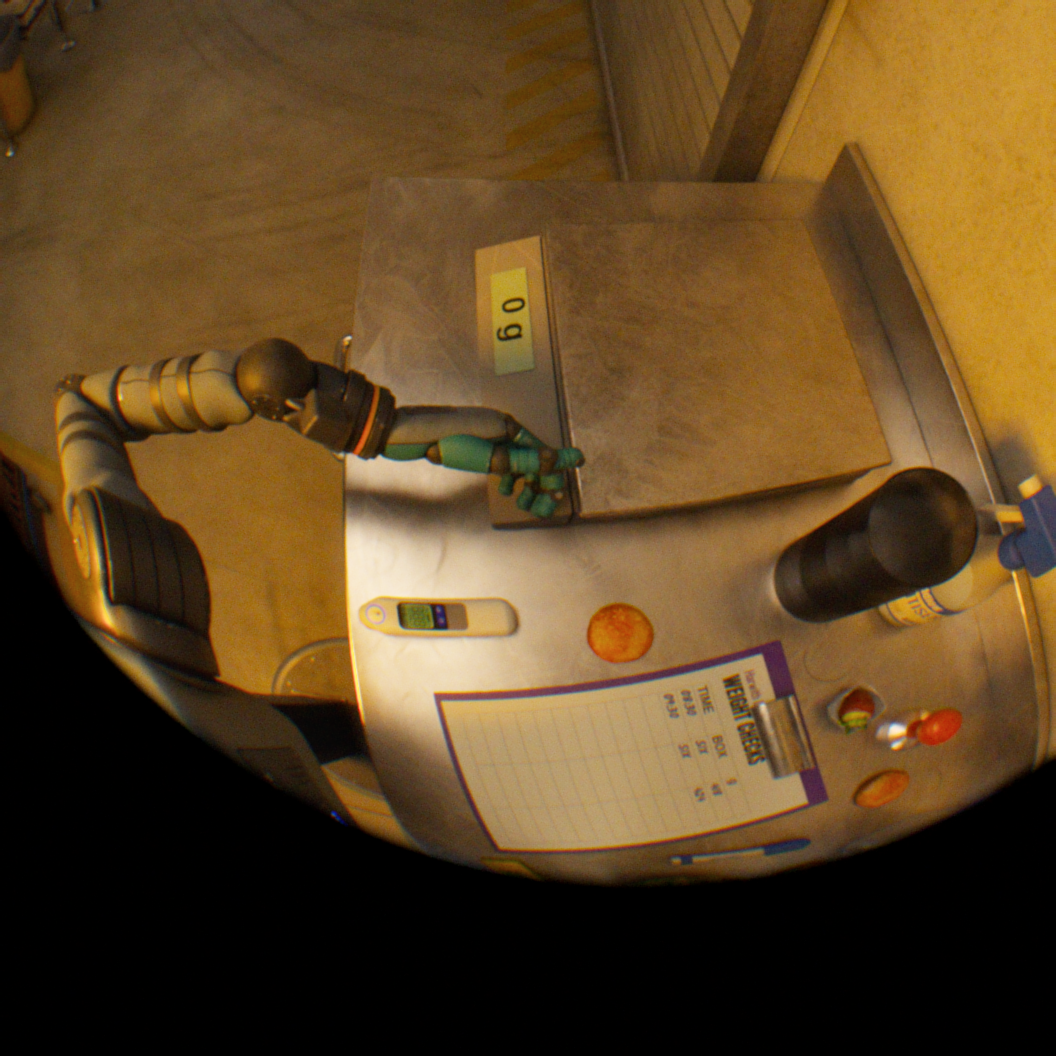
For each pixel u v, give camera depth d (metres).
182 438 1.211
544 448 0.454
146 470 1.107
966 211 0.657
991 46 0.618
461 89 2.293
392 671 0.398
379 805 0.631
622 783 0.346
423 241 0.743
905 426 0.671
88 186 1.625
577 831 0.288
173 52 2.154
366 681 0.382
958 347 0.651
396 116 2.141
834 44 0.951
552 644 0.454
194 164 1.811
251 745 0.154
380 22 2.491
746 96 1.080
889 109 0.811
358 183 1.910
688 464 0.547
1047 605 0.419
